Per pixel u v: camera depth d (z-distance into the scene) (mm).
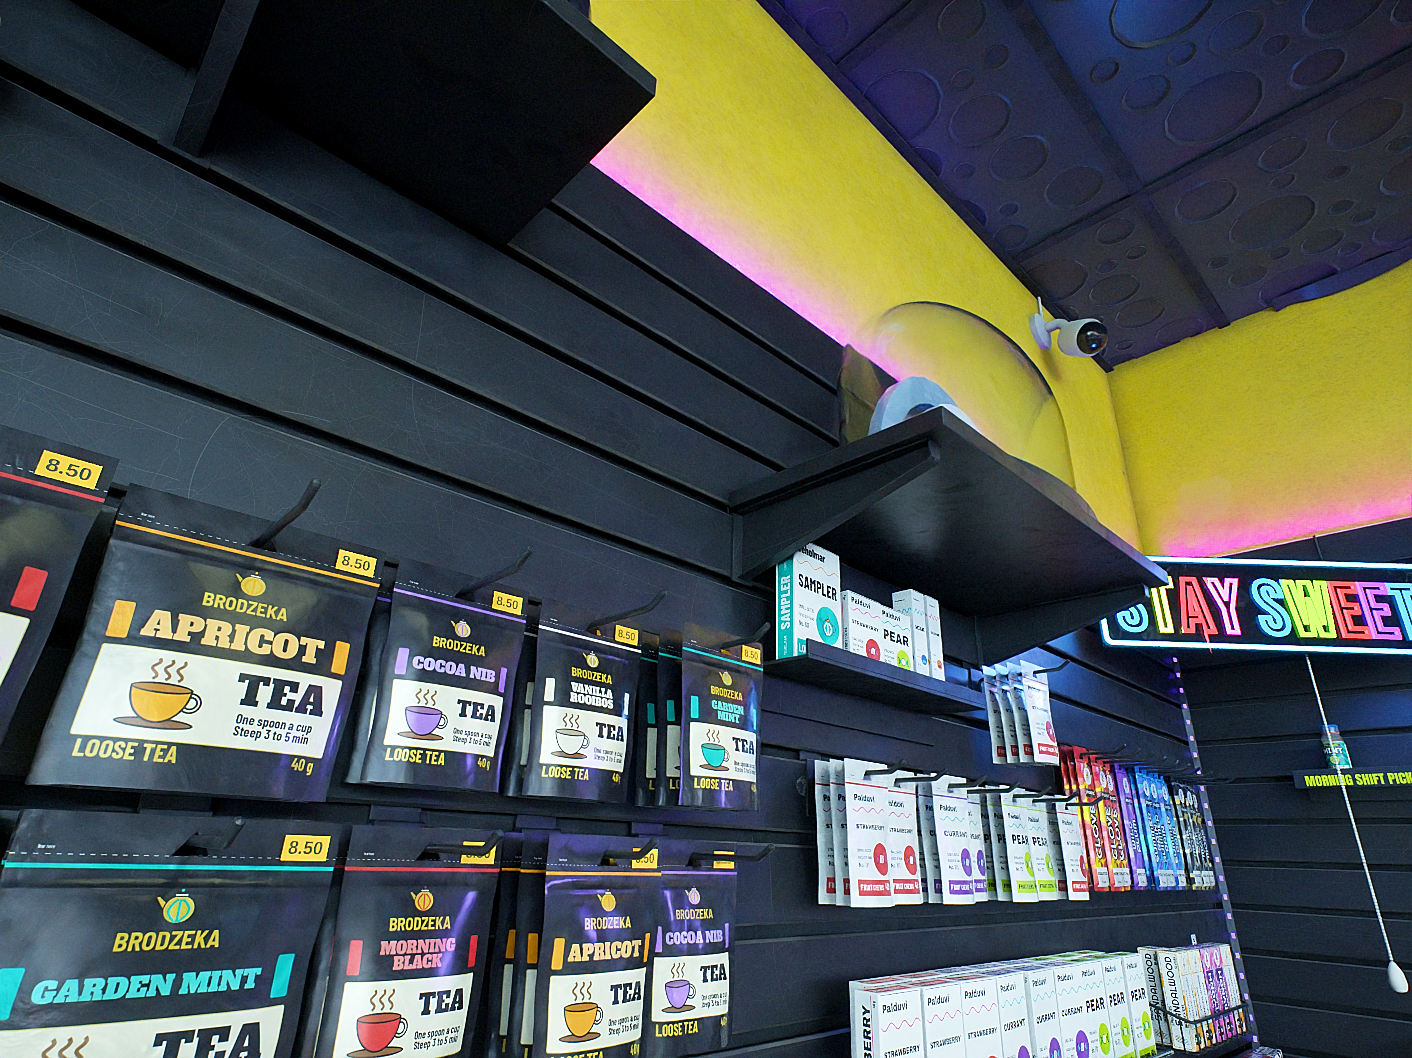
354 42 487
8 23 437
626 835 599
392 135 551
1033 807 947
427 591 468
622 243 758
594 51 486
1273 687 1518
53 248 423
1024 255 1613
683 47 972
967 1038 671
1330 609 1314
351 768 436
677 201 875
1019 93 1282
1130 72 1243
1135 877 1135
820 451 908
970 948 852
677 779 549
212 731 363
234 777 365
